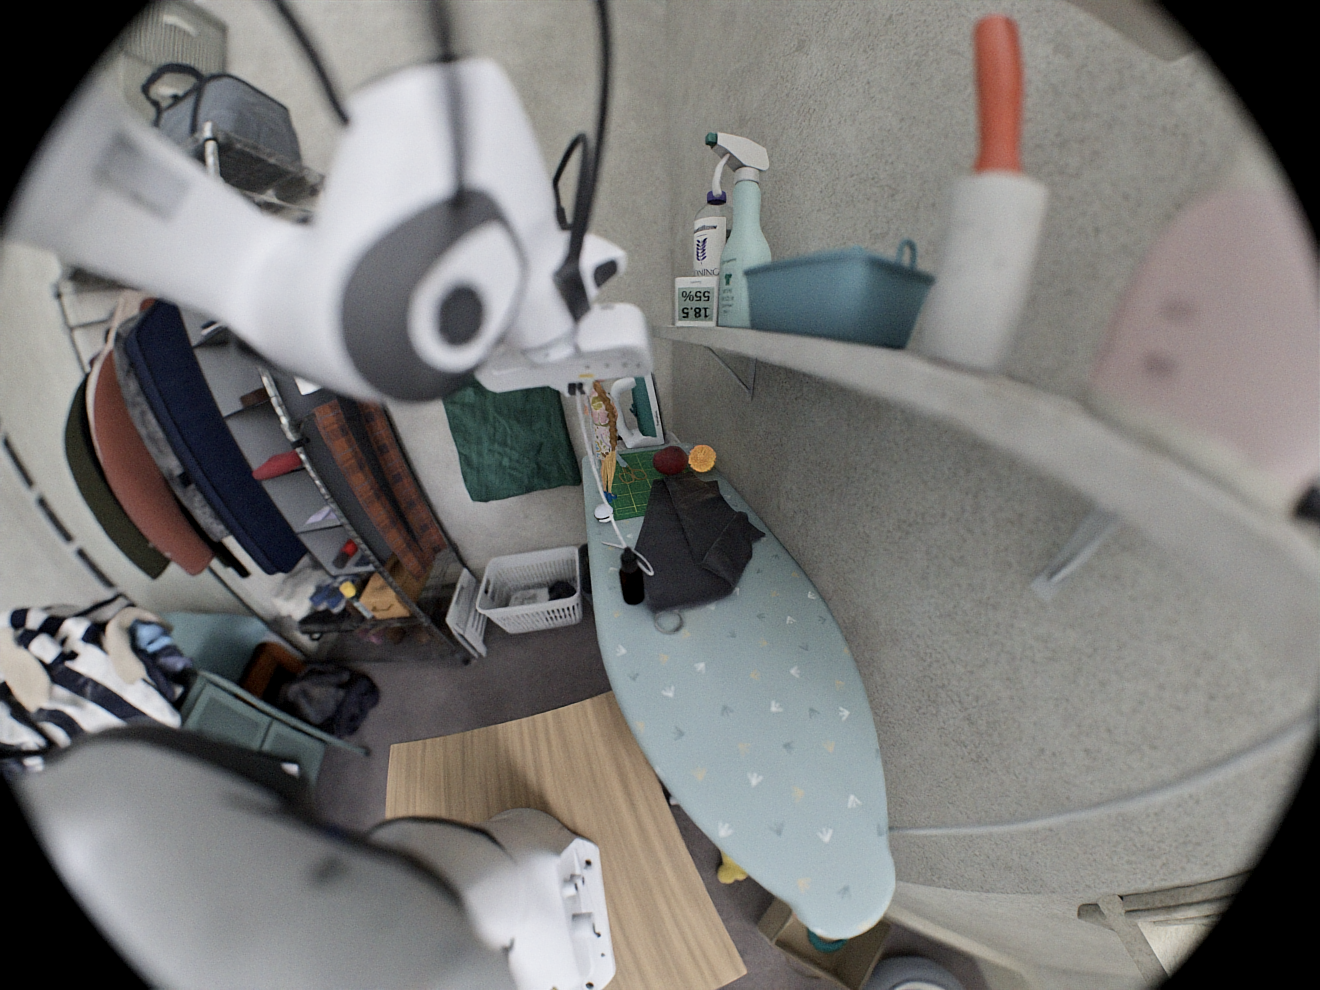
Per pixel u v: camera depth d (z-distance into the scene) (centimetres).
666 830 22.5
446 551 123.5
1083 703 8.3
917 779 22.6
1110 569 8.4
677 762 22.7
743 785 20.4
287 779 5.1
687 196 60.0
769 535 51.0
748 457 62.2
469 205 7.8
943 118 9.4
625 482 67.4
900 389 11.1
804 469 44.6
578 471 110.9
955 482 21.3
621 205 69.2
